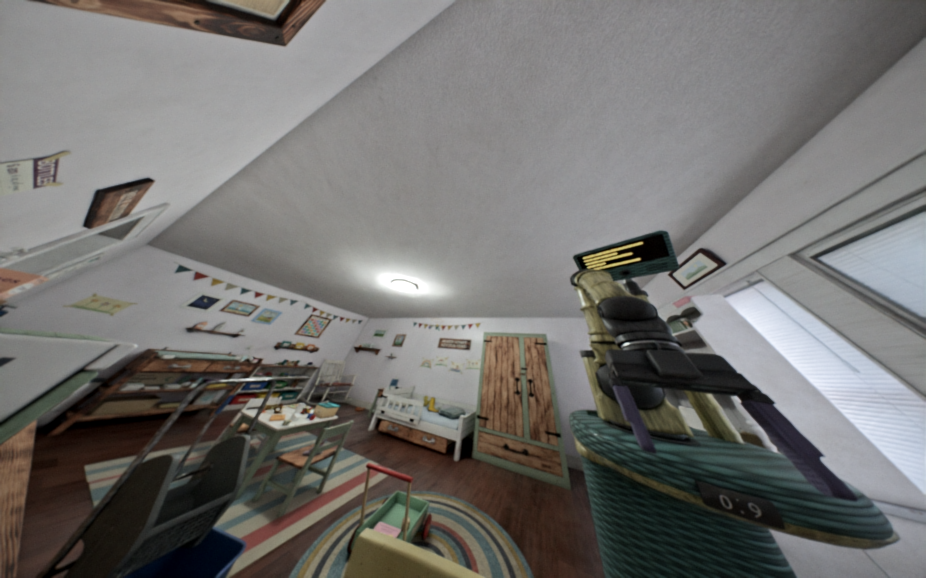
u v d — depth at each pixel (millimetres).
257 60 401
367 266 2261
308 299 3970
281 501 1186
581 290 547
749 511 199
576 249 1546
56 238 789
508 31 591
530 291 2431
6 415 256
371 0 396
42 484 1114
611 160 901
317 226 1632
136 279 2270
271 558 866
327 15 378
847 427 669
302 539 968
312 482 1387
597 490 367
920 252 576
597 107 732
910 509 540
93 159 445
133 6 209
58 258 1194
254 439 1906
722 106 693
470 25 588
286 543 940
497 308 3249
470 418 2427
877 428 693
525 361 2545
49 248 793
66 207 591
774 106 679
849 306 701
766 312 980
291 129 923
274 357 3353
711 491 215
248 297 3140
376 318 5224
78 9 191
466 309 3509
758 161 841
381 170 1077
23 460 435
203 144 635
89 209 682
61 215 624
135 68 295
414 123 847
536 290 2383
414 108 796
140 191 701
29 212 521
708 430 375
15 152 332
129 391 1932
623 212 1166
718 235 1163
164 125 452
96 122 354
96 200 630
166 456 625
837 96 642
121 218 889
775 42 558
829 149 711
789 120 709
